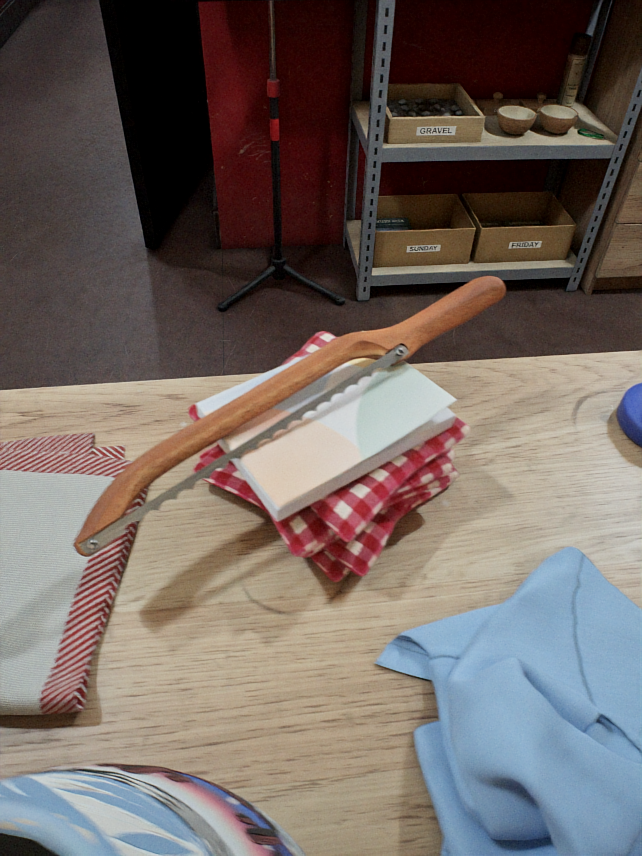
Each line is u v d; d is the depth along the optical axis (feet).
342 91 6.419
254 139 6.673
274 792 1.087
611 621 1.296
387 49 5.090
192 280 7.121
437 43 6.181
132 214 8.110
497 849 1.004
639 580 1.386
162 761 1.117
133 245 7.602
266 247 7.620
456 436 1.420
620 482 1.575
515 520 1.491
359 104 6.407
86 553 1.170
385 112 5.461
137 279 7.116
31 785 0.392
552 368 1.864
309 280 6.842
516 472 1.591
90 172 8.912
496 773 0.974
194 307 6.779
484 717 1.031
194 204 8.313
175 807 0.456
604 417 1.730
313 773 1.110
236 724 1.164
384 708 1.190
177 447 1.262
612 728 1.156
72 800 0.377
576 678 1.214
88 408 1.713
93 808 0.377
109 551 1.391
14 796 0.357
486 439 1.666
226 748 1.135
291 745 1.141
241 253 7.519
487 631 1.235
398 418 1.354
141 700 1.190
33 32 13.573
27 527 1.426
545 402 1.765
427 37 6.131
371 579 1.378
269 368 6.138
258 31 5.928
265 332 6.512
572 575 1.335
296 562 1.403
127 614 1.309
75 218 8.024
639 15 5.692
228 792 0.633
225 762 1.119
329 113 6.566
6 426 1.661
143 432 1.657
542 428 1.697
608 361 1.892
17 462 1.541
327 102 6.482
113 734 1.146
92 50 12.699
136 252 7.497
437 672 1.203
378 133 5.589
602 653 1.250
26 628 1.257
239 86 6.270
